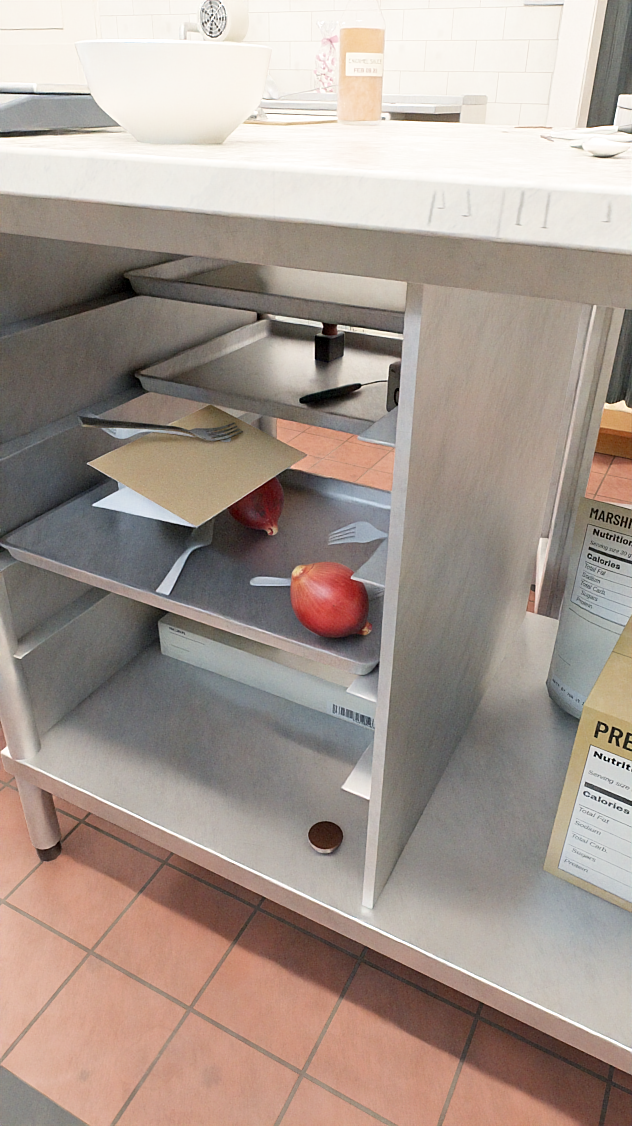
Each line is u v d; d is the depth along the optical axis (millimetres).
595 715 744
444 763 980
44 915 1032
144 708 1084
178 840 903
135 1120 829
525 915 822
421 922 812
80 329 913
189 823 916
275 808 938
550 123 2230
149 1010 928
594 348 1150
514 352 760
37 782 997
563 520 1295
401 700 712
